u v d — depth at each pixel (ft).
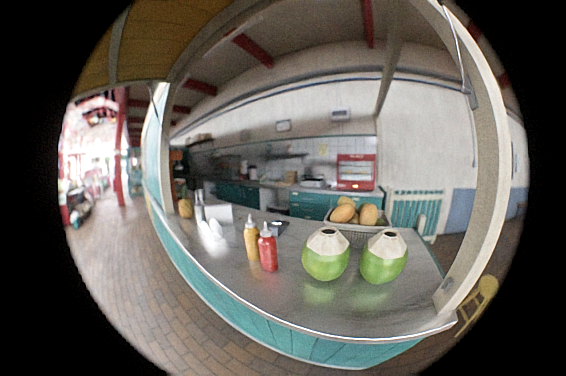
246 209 3.415
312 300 0.887
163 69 1.430
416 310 0.412
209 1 0.477
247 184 7.970
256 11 0.986
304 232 2.269
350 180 5.808
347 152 7.179
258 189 7.696
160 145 2.211
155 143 2.636
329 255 1.057
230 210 2.436
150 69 1.146
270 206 7.793
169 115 2.299
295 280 1.168
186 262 2.106
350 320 0.599
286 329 0.904
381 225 1.554
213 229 2.069
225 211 2.397
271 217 2.949
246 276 1.180
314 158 8.053
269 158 9.458
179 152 3.624
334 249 1.087
